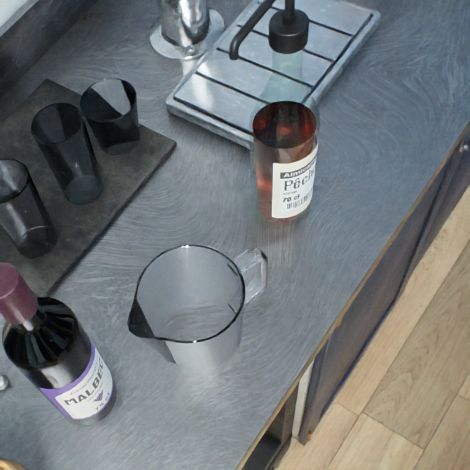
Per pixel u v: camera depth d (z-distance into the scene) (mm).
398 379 1635
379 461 1550
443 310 1701
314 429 1567
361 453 1565
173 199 892
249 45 967
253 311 792
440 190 1236
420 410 1590
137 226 880
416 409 1593
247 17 996
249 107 910
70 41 1078
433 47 943
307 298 789
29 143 974
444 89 904
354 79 939
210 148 923
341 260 806
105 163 931
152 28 1048
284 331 774
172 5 951
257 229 847
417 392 1612
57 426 764
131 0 1101
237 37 530
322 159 882
